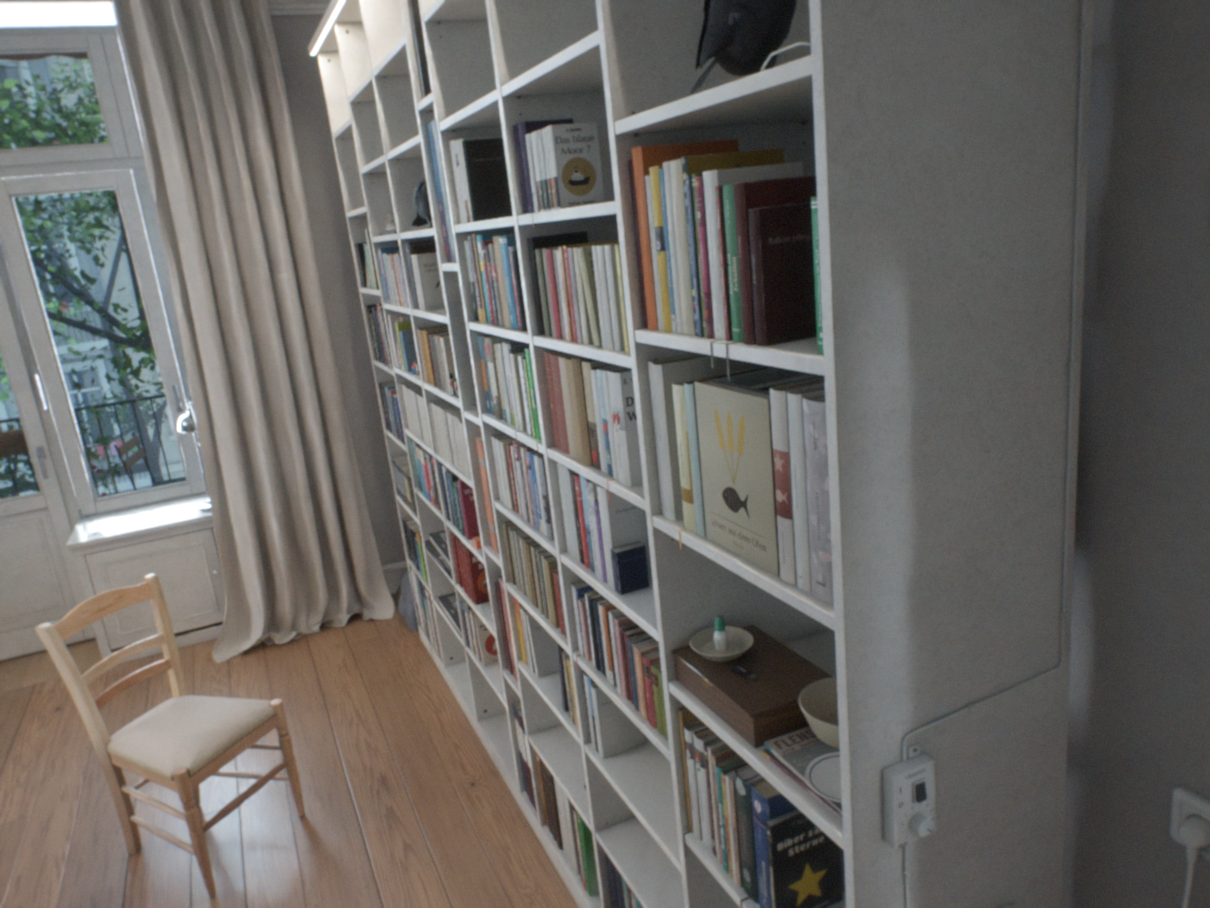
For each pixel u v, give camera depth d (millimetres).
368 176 3332
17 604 4607
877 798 1148
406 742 3470
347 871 2790
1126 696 1221
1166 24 995
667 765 2049
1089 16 1033
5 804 3352
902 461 1051
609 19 1320
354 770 3322
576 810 2428
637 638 1795
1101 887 1328
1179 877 1202
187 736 2757
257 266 4161
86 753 3647
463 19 2183
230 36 3991
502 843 2839
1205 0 954
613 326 1548
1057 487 1171
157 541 4407
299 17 4219
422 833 2929
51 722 3934
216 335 4137
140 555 4383
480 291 2248
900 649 1111
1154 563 1142
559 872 2672
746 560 1285
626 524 1780
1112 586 1206
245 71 4011
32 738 3814
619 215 1397
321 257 4471
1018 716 1231
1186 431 1068
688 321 1297
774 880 1408
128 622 4426
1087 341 1166
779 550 1198
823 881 1454
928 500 1081
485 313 2255
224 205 4055
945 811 1208
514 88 1707
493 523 2608
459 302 2538
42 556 4611
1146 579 1157
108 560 4333
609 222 1925
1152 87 1023
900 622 1102
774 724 1385
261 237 4147
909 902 1215
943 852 1223
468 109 1992
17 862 3009
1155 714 1185
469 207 2194
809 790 1261
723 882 1557
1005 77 1000
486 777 3191
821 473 1079
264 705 2955
